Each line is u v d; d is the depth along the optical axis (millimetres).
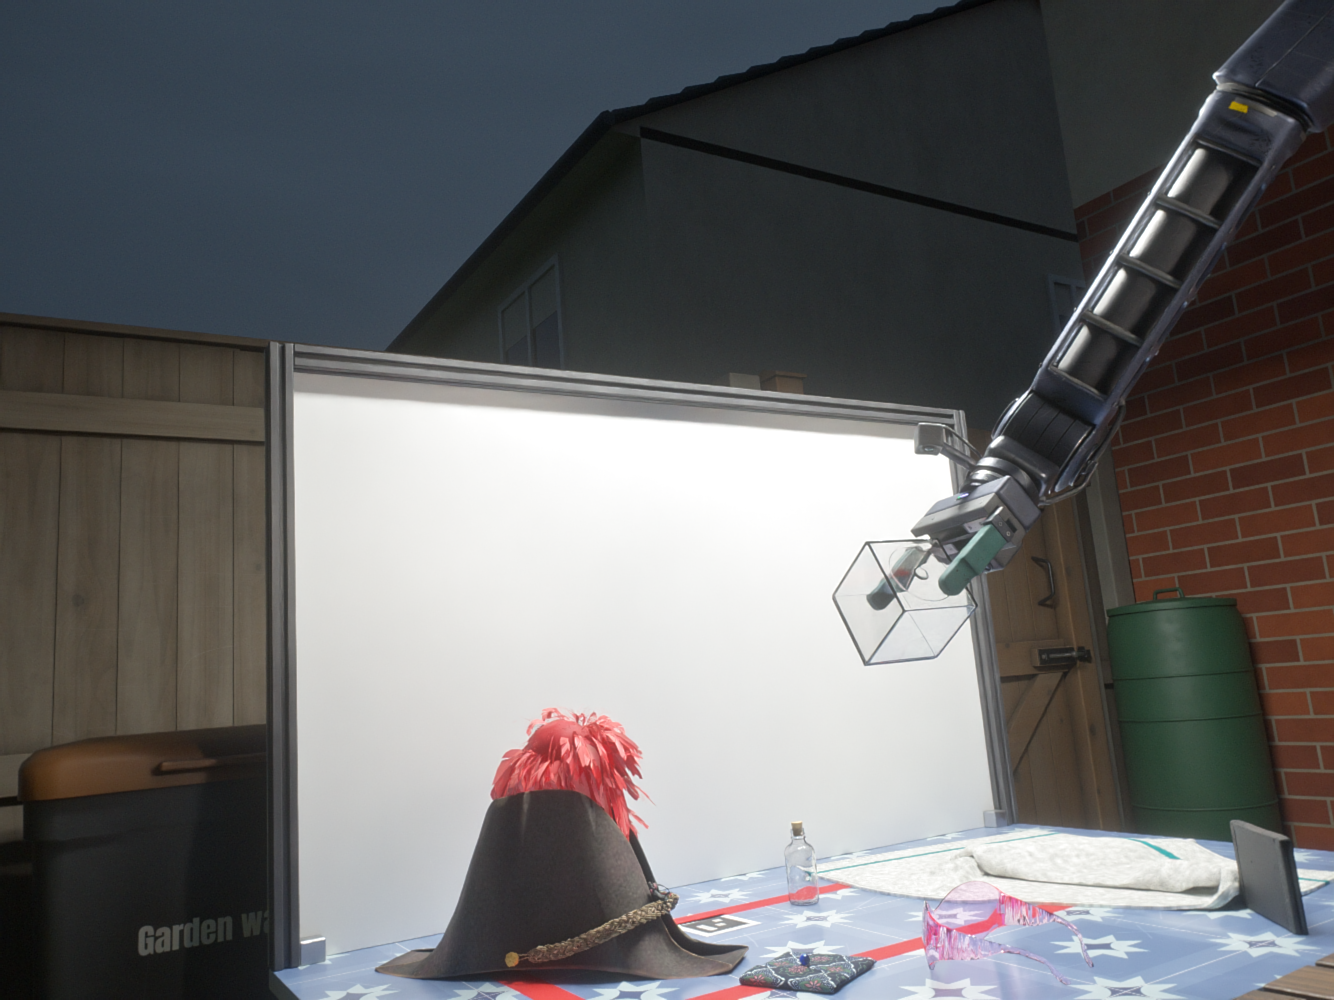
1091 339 955
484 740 1394
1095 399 949
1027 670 3016
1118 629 3010
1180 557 3273
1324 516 2909
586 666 1493
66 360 1952
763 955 1093
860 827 1688
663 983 1019
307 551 1324
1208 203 900
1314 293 2950
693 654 1590
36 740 1811
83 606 1887
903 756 1765
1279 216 3040
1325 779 2887
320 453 1357
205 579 2002
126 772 1271
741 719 1611
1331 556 2890
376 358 1391
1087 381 957
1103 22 3571
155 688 1921
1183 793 2822
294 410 1351
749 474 1714
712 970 1035
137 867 1281
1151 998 864
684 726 1557
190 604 1979
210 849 1325
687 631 1593
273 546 1275
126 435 1971
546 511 1509
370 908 1278
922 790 1771
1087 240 3600
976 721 1868
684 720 1559
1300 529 2963
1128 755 2987
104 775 1258
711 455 1682
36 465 1893
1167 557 3310
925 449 974
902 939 1114
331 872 1264
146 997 1270
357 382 1402
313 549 1329
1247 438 3102
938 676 1842
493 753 1397
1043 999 883
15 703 1805
